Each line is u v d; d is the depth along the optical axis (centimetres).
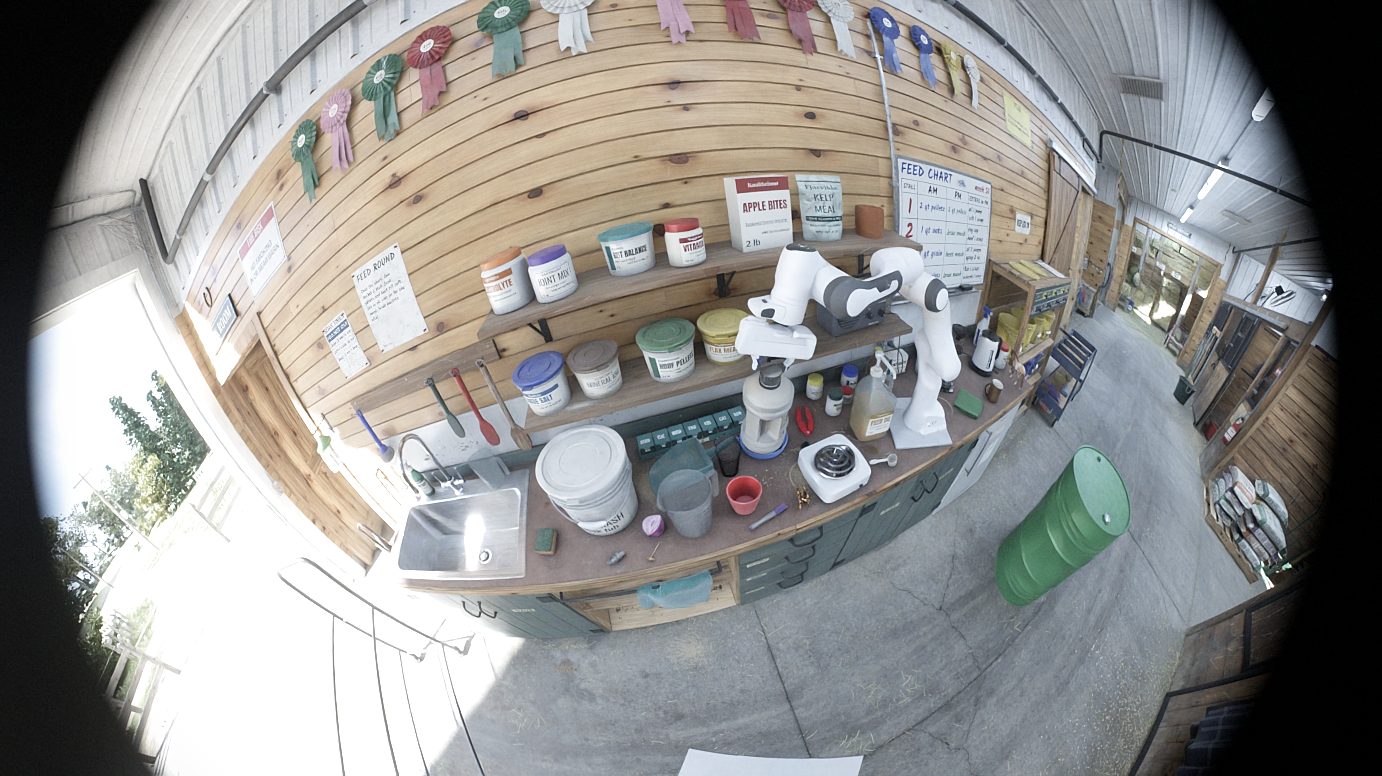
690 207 96.8
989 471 173.5
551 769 72.1
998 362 131.6
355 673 80.3
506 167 74.9
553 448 105.7
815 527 108.3
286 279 54.6
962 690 68.2
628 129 77.6
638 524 110.0
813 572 143.5
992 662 70.7
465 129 61.9
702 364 114.2
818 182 86.7
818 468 109.1
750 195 82.8
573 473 96.3
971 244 121.5
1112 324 251.9
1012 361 132.1
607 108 71.8
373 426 109.0
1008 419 126.6
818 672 114.5
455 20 32.0
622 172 85.7
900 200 103.5
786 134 85.5
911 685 87.5
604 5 45.7
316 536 120.3
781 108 79.3
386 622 131.5
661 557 99.1
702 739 93.6
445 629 141.1
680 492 118.3
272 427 94.6
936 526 160.2
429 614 148.1
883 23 48.5
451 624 145.4
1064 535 63.6
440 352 102.3
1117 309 293.1
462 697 101.1
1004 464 171.6
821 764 66.4
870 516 119.8
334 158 41.1
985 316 139.4
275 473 94.1
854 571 156.9
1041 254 138.9
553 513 116.7
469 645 135.0
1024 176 95.8
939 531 156.6
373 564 173.7
